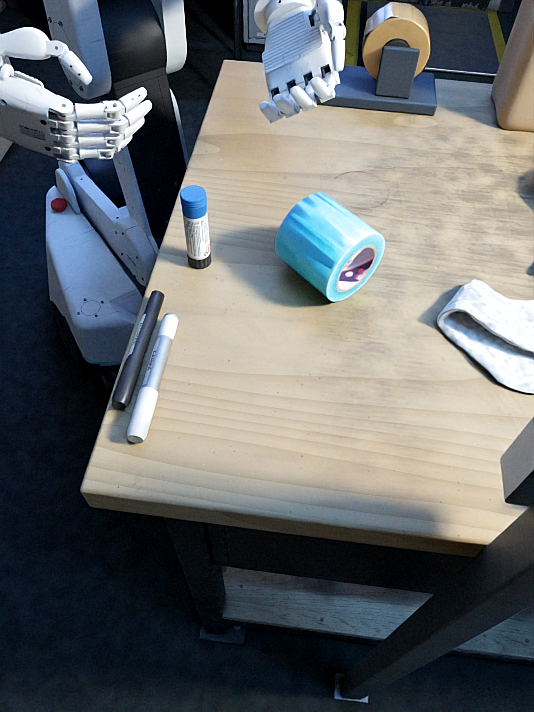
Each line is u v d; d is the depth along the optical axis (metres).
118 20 0.942
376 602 1.095
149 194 1.154
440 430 0.522
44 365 1.632
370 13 2.784
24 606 1.260
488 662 1.216
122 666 1.197
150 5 0.962
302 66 0.616
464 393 0.546
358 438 0.516
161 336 0.557
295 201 0.701
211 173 0.729
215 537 0.701
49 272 1.465
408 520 0.473
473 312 0.565
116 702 1.158
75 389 1.589
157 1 0.946
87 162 1.432
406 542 0.482
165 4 0.942
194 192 0.562
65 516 1.380
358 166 0.744
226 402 0.534
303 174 0.732
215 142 0.767
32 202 2.034
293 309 0.601
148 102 0.562
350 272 0.609
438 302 0.612
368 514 0.475
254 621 1.073
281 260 0.642
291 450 0.507
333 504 0.479
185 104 2.414
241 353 0.567
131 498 0.481
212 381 0.547
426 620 0.611
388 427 0.523
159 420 0.522
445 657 1.221
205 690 1.175
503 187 0.727
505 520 0.474
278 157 0.751
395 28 0.744
